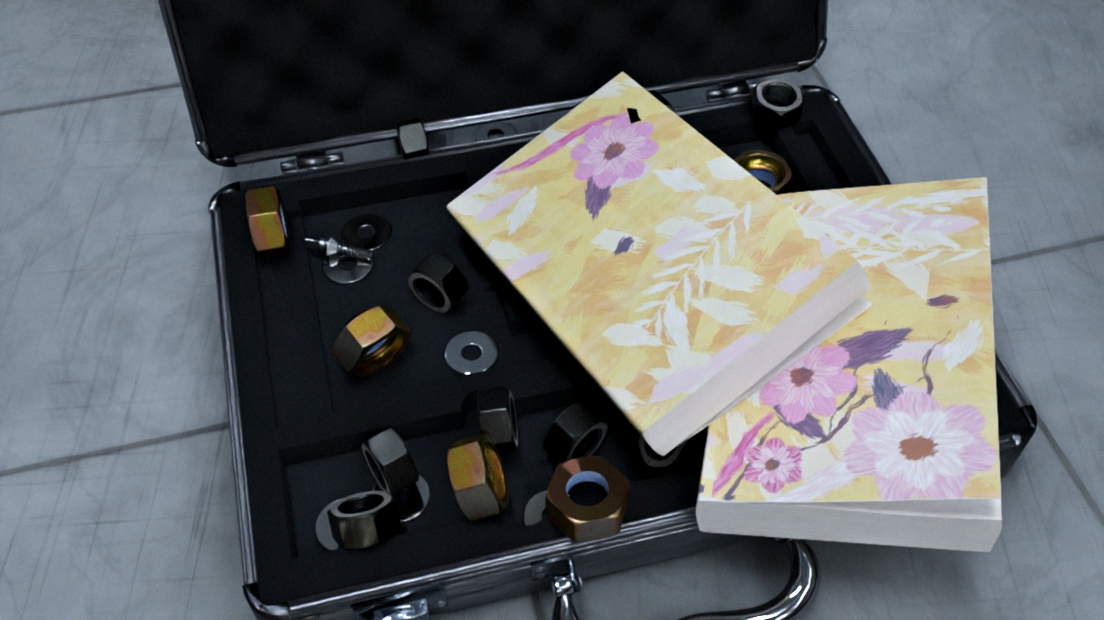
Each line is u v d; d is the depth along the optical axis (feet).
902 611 1.801
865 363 1.714
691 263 1.788
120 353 2.108
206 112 2.139
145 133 2.488
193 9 2.036
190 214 2.334
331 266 2.108
